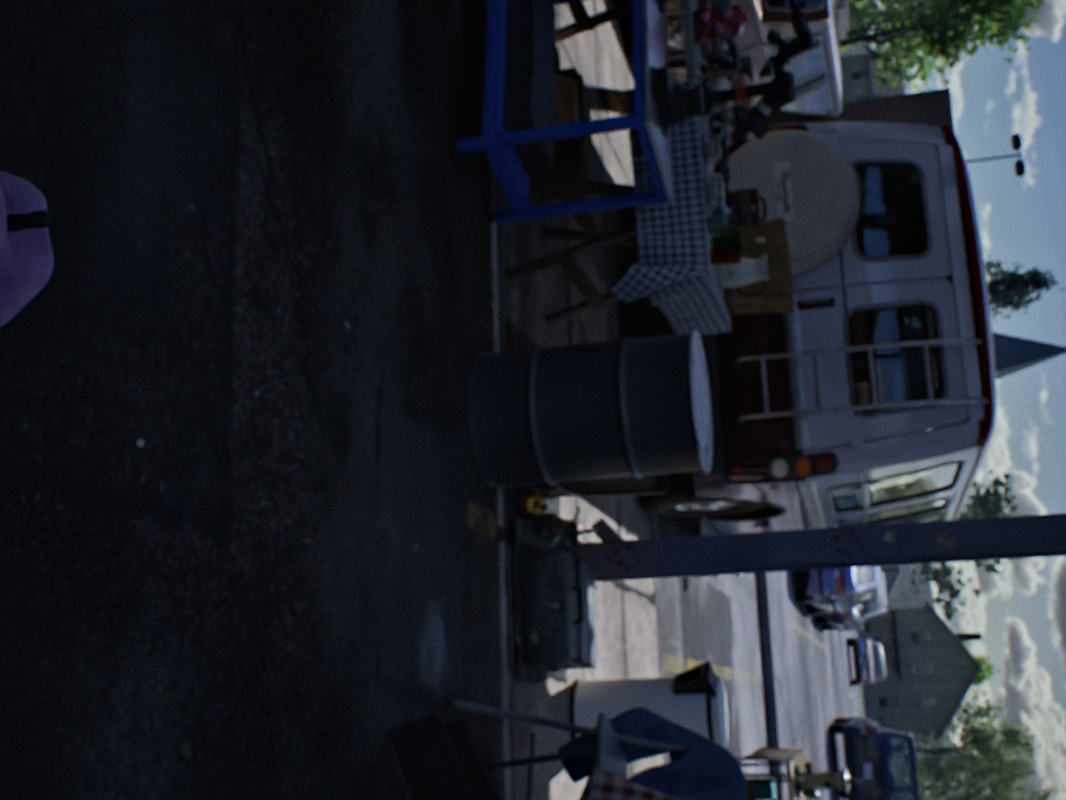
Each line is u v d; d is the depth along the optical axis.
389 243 3.575
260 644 2.603
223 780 2.407
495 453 4.152
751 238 4.954
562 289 5.759
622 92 7.146
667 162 4.430
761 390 6.464
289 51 3.018
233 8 2.748
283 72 2.974
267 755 2.589
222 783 2.403
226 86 2.682
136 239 2.281
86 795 1.990
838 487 6.563
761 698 13.753
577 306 5.327
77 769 1.974
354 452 3.185
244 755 2.495
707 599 9.917
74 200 2.104
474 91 4.599
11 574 1.864
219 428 2.517
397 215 3.662
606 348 4.151
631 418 4.018
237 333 2.628
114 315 2.190
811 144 6.409
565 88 5.277
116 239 2.217
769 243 5.023
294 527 2.809
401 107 3.785
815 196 6.338
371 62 3.566
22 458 1.913
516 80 4.395
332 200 3.195
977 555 5.225
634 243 5.345
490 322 4.527
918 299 6.387
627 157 7.994
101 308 2.153
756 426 6.433
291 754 2.694
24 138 1.989
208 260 2.535
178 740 2.266
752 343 6.527
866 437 6.292
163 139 2.405
